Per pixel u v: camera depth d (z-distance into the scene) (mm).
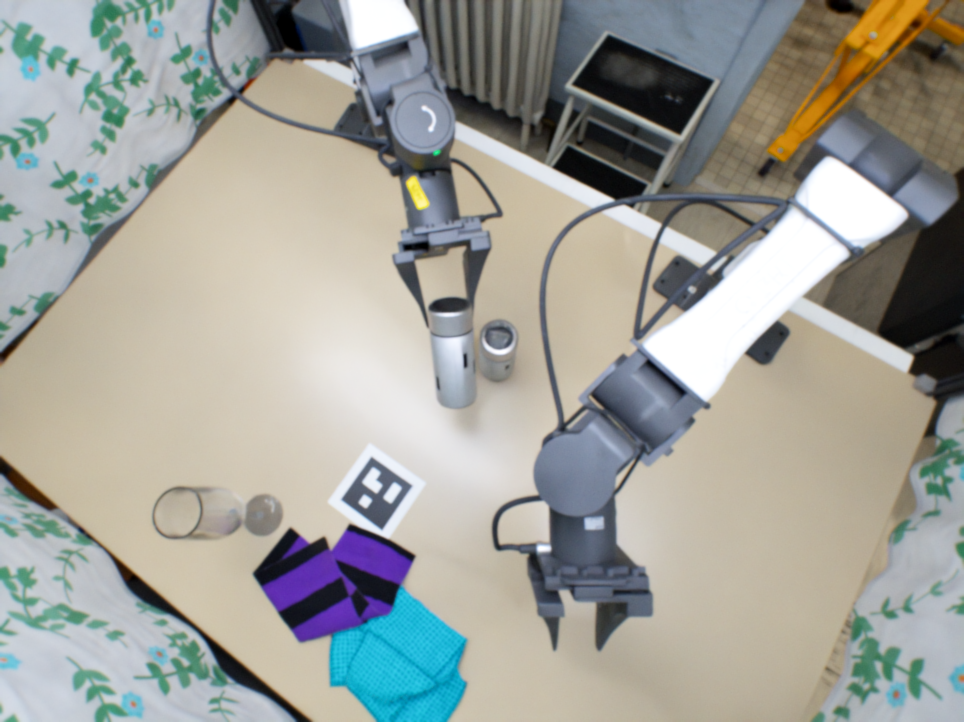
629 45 1441
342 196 864
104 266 851
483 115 2003
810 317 765
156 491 739
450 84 1825
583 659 650
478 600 677
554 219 830
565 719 632
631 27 1478
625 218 828
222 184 884
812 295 1725
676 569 674
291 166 887
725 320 380
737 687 631
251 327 805
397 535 705
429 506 714
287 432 754
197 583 700
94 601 630
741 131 1924
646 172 1893
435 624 653
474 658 657
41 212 763
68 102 705
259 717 604
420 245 584
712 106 1530
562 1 1532
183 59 830
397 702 632
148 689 539
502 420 743
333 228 847
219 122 923
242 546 711
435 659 643
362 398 763
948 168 1837
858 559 665
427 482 723
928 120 1899
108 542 722
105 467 753
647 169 1896
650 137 1782
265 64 1772
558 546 429
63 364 804
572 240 818
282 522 718
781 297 366
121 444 762
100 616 603
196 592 697
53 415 781
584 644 655
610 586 394
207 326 809
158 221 870
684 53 1454
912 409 716
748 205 1830
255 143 905
